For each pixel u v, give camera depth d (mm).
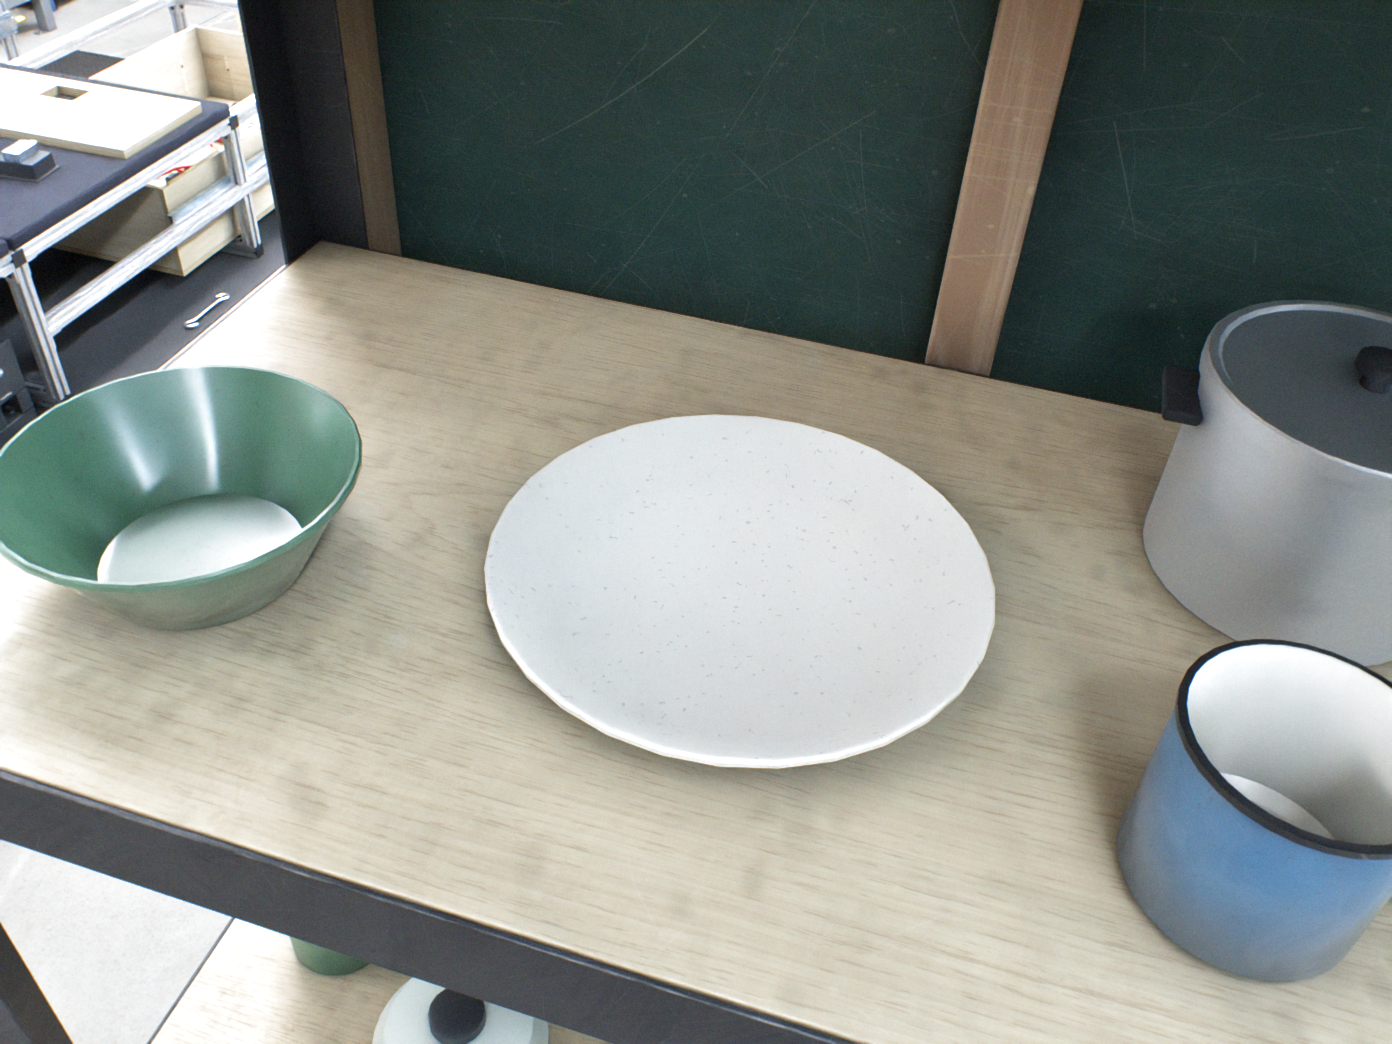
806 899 421
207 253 2447
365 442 606
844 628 520
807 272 747
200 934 1925
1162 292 688
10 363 1983
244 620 508
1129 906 426
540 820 440
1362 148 611
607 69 704
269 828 431
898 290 737
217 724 465
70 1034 1791
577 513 563
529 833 436
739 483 592
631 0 675
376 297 713
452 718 474
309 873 419
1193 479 525
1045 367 739
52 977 1857
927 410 655
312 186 744
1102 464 626
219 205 2376
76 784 441
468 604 523
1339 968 412
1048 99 592
